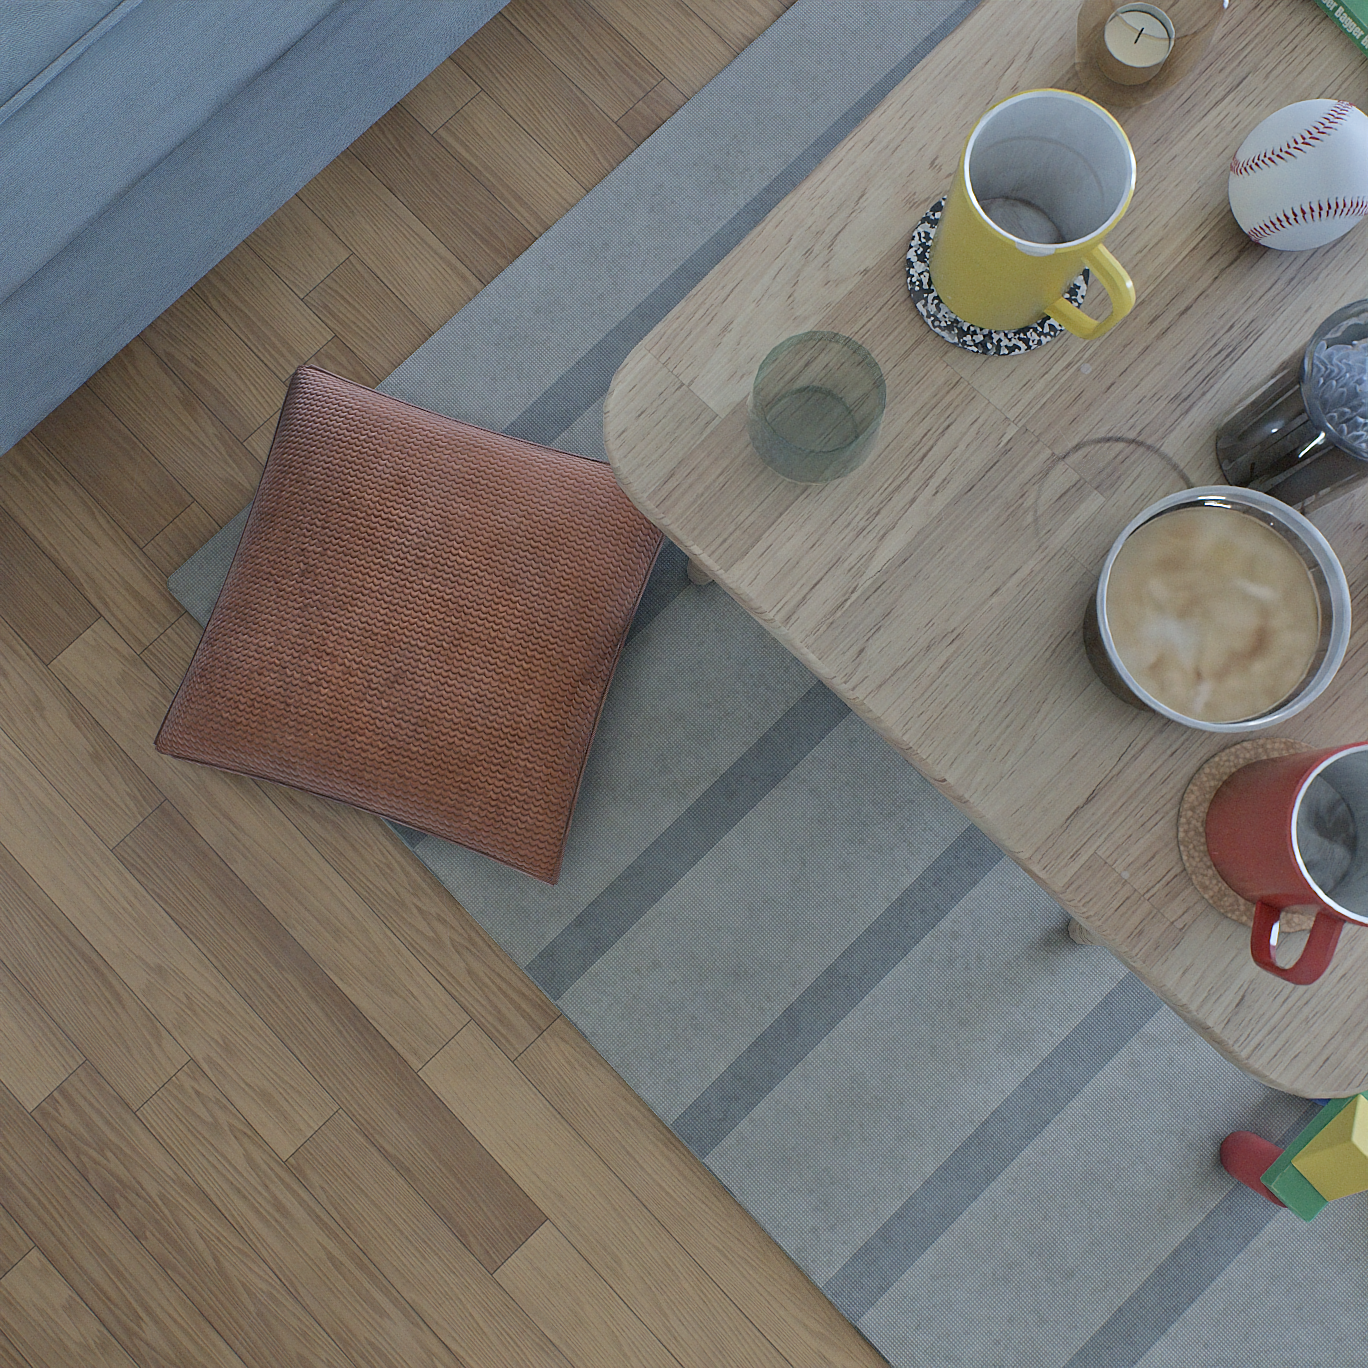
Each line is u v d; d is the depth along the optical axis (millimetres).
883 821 1035
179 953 1039
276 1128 1020
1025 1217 994
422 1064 1024
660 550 1067
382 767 945
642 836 1037
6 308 823
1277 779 550
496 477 968
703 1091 1011
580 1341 995
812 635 637
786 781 1041
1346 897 583
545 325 1094
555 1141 1015
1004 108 566
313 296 1109
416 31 914
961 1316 986
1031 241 649
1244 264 658
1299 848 608
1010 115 575
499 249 1111
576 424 1083
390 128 1128
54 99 692
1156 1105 1003
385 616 939
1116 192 573
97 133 727
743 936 1026
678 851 1035
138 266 884
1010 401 651
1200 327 654
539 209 1116
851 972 1020
